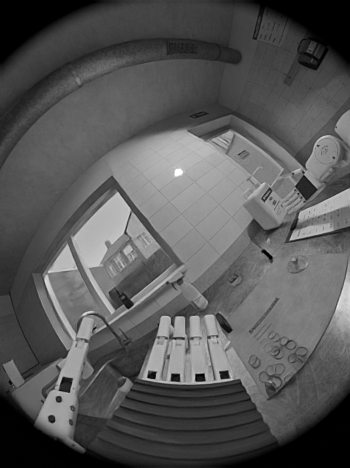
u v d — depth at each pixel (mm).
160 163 773
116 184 876
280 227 412
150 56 234
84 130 548
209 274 579
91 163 832
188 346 254
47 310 567
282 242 328
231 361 131
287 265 224
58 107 274
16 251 576
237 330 197
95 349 473
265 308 189
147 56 228
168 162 770
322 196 227
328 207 176
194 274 585
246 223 629
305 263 169
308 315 90
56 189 711
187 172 737
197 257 605
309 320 82
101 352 468
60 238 773
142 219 782
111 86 385
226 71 551
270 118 733
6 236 417
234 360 130
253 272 358
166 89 625
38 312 532
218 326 260
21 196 438
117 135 793
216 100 998
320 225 185
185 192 700
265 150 969
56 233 708
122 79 377
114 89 419
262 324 160
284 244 310
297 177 852
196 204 676
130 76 382
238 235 616
